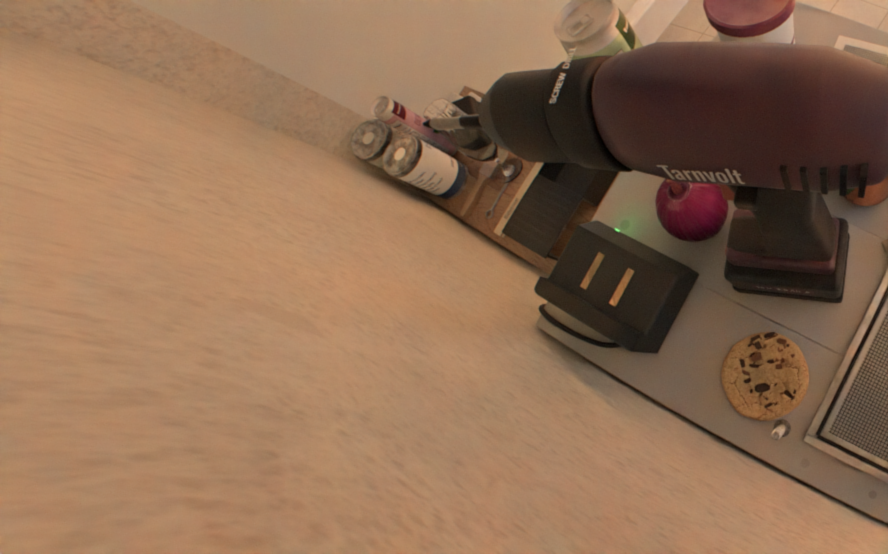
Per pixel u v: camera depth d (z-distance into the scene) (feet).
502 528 0.363
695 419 1.056
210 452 0.268
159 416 0.282
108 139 0.769
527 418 0.617
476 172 2.235
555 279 0.987
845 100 0.344
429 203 2.214
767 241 0.752
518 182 2.212
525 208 2.000
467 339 0.756
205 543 0.222
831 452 1.014
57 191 0.528
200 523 0.230
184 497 0.240
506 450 0.498
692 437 0.981
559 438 0.621
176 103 1.340
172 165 0.764
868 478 1.028
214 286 0.445
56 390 0.283
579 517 0.462
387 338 0.548
